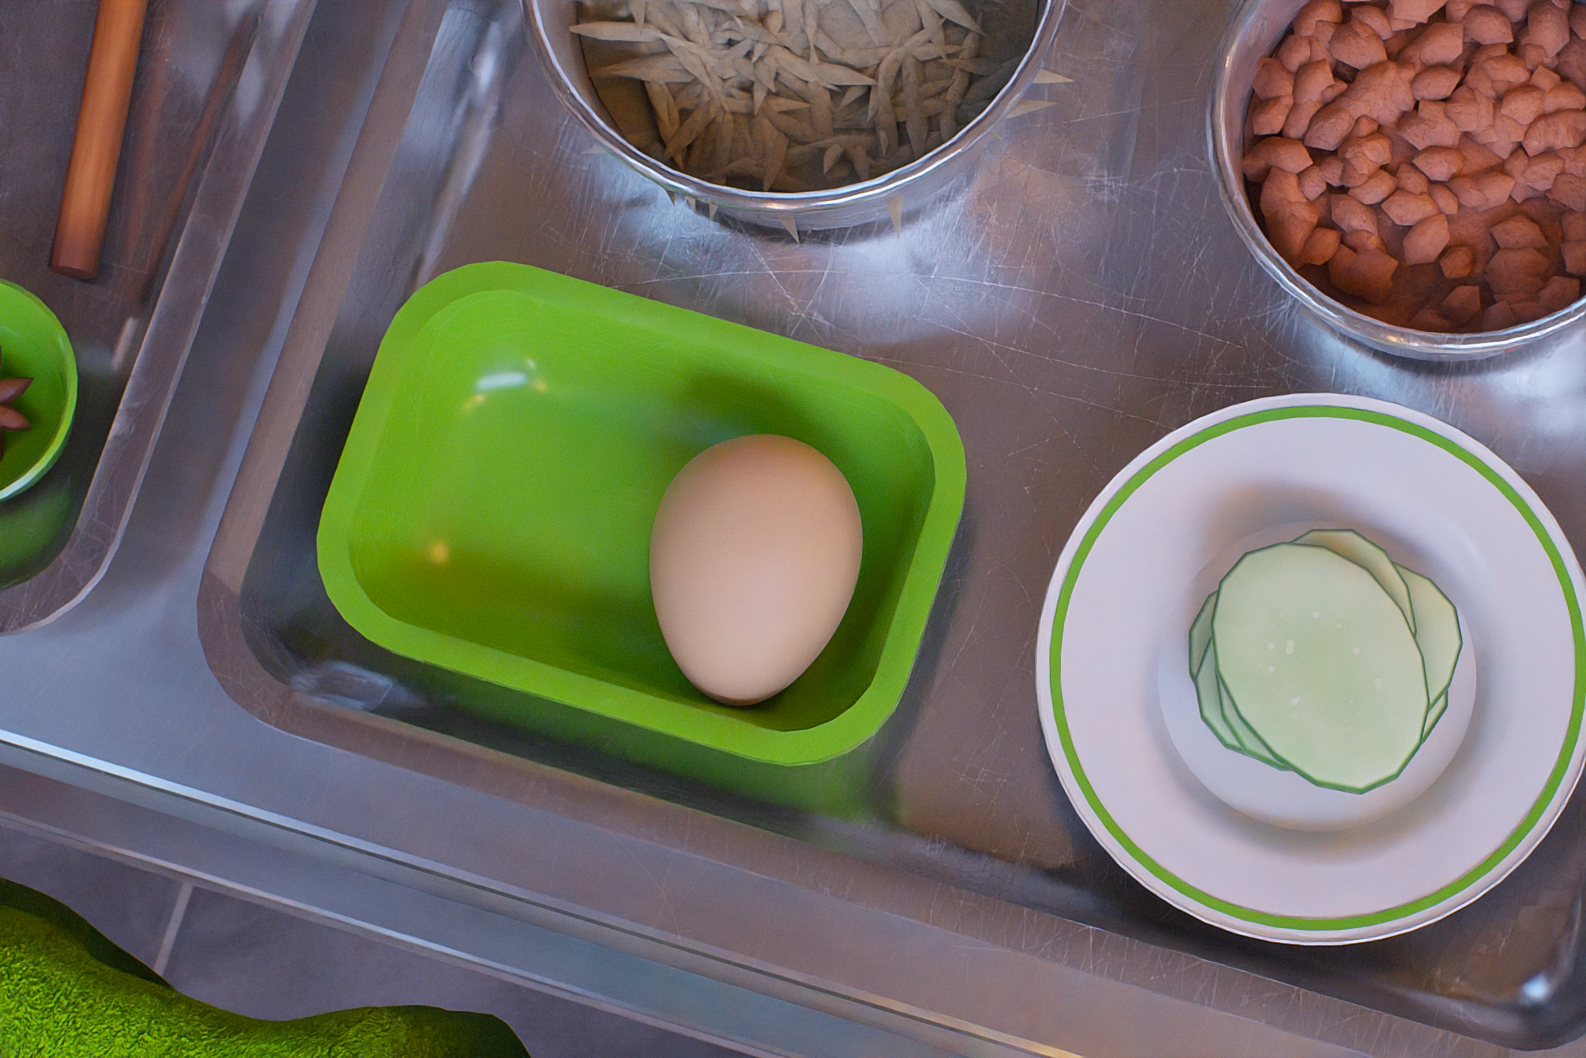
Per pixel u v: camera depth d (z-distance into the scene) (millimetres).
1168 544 823
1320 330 845
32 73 870
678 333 819
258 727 836
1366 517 828
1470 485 822
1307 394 825
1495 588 819
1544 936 814
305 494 834
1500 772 809
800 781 827
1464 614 824
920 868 808
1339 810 817
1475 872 802
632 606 832
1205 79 859
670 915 823
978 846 822
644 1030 1621
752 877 825
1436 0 829
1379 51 825
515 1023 1624
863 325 849
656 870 826
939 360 847
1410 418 824
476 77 860
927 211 854
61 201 855
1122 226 852
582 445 840
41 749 837
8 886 882
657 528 804
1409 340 793
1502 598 818
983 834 823
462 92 858
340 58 869
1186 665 826
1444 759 819
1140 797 810
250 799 832
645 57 832
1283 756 796
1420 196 817
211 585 820
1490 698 817
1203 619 820
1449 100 823
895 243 853
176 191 861
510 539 836
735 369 823
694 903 824
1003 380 845
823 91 830
